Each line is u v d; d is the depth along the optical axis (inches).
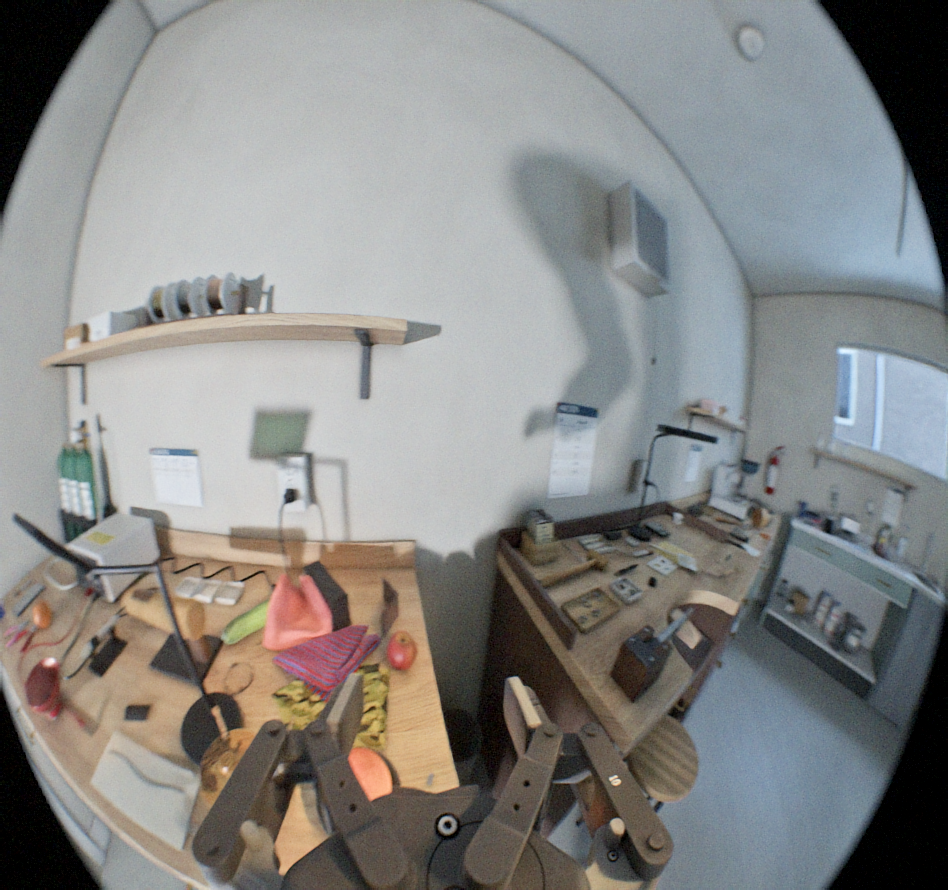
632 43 15.89
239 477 20.69
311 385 22.09
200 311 14.29
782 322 48.02
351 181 19.40
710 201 37.42
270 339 19.50
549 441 31.98
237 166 14.38
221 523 20.44
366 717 11.82
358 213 20.41
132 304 11.95
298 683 12.71
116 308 10.71
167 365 15.57
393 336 20.18
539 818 2.00
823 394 33.86
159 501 16.76
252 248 17.36
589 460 34.84
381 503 26.36
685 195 35.70
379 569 26.73
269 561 22.56
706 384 46.71
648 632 14.69
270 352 20.09
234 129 12.83
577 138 25.80
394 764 10.04
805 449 42.46
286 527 23.25
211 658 10.87
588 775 2.54
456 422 27.57
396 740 11.34
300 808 6.44
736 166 23.93
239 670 11.59
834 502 28.08
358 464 24.92
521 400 29.67
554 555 29.55
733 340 52.36
